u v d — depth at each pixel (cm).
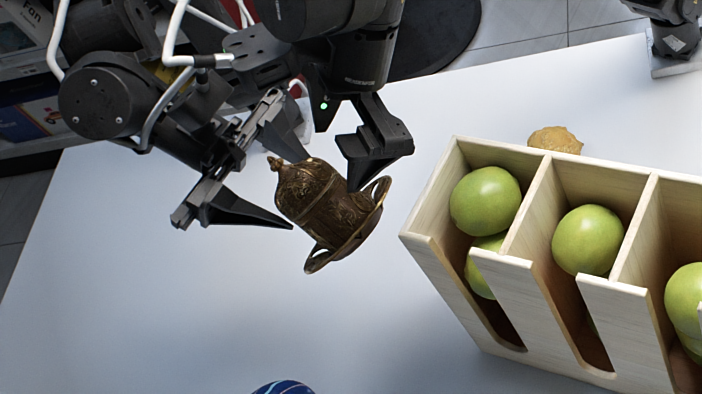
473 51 232.0
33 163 251.6
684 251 78.2
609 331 72.1
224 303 107.1
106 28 72.8
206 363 102.4
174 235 116.6
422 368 93.8
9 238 240.9
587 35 223.3
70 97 68.3
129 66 71.2
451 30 235.1
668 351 84.7
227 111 225.3
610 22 223.6
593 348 88.0
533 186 71.9
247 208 75.7
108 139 74.6
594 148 104.9
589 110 108.7
